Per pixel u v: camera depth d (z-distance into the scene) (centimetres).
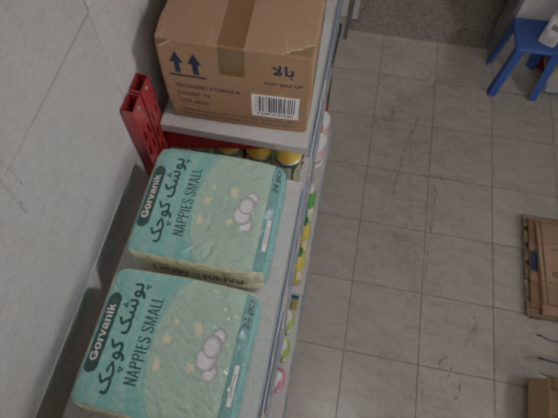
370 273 290.6
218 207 89.9
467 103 349.4
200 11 89.9
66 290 83.1
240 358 78.4
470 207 311.7
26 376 75.5
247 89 94.6
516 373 266.4
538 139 336.1
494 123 341.7
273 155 130.7
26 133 65.1
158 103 110.7
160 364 77.2
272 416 176.5
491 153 330.4
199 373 76.7
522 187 318.8
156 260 87.2
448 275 290.9
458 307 282.3
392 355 269.4
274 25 88.6
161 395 75.2
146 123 98.5
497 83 342.1
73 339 89.2
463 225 305.9
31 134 65.9
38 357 78.0
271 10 90.4
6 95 59.6
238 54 86.9
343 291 285.4
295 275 183.1
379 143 332.9
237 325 80.4
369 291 285.6
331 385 261.9
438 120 342.3
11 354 70.4
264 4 91.0
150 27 99.1
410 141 334.0
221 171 93.3
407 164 325.6
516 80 359.3
